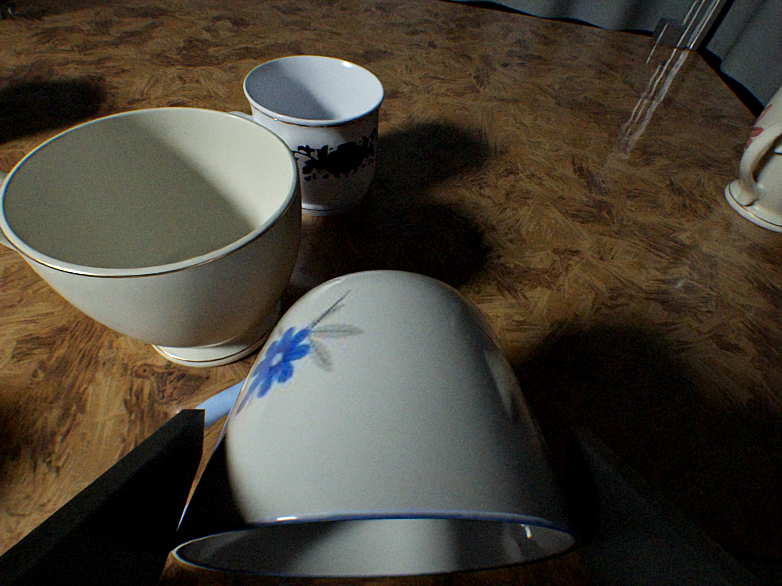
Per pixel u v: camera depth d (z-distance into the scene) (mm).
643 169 375
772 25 497
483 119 397
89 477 170
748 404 231
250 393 87
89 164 178
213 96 365
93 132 174
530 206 320
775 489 202
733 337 261
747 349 256
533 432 86
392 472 64
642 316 263
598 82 486
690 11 578
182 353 200
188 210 218
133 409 189
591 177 356
